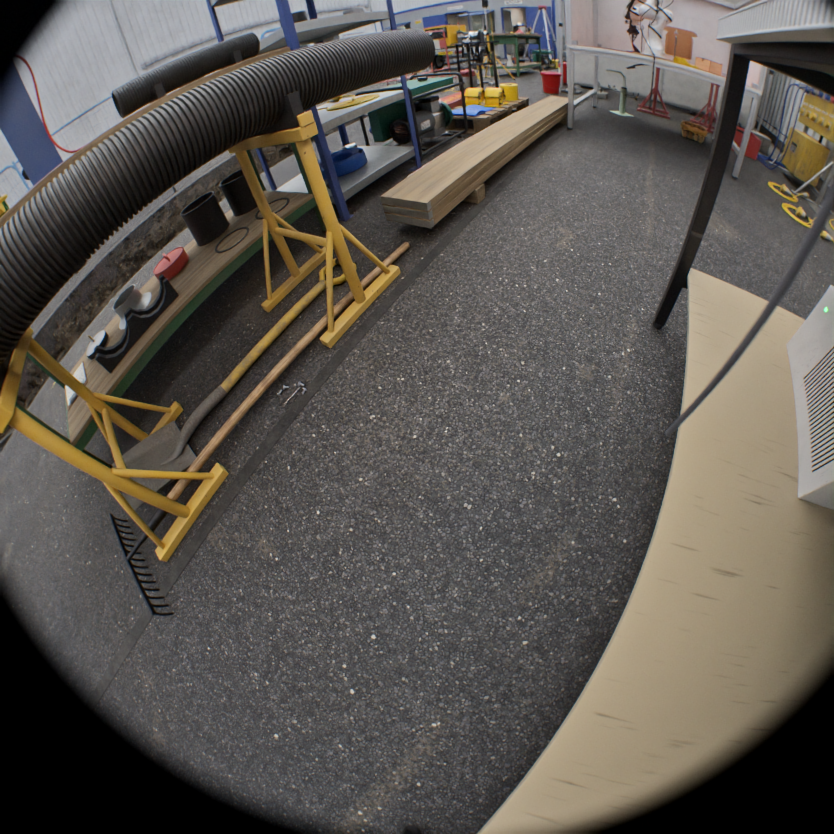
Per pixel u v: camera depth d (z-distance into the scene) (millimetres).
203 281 997
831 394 308
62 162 384
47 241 244
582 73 3435
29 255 219
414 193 1187
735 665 186
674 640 253
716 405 476
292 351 937
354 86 726
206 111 421
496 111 2206
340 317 1033
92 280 2399
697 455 429
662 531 369
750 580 266
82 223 299
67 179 253
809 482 297
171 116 372
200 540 614
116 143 307
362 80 726
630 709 200
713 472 402
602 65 3181
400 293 1109
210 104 421
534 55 5436
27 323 257
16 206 290
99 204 314
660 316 846
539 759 177
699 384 511
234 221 1296
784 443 385
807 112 1220
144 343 835
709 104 2386
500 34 4054
